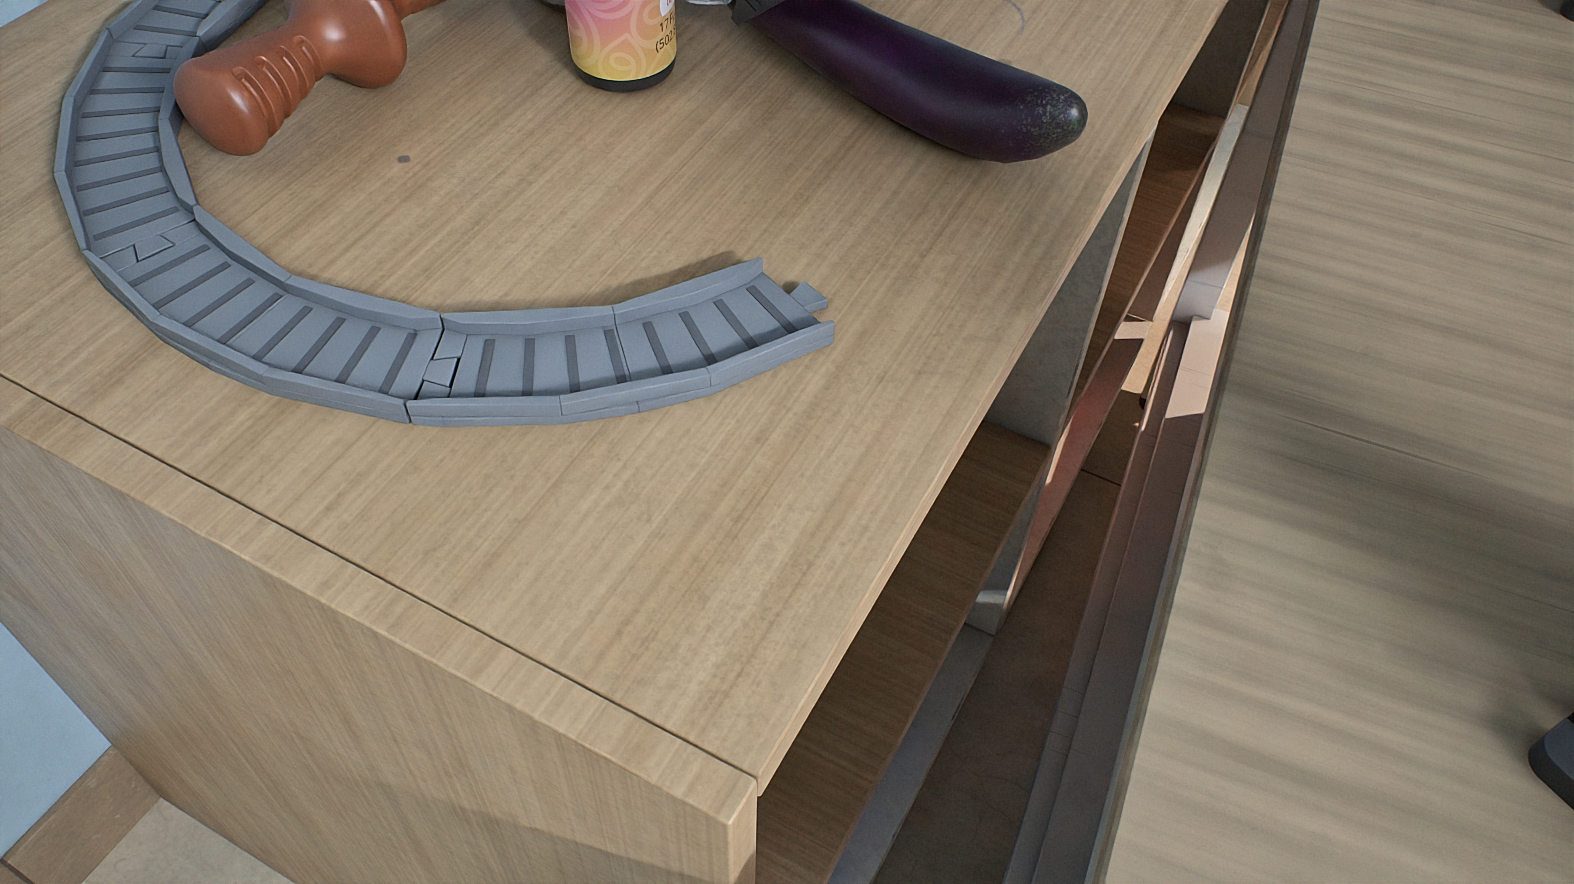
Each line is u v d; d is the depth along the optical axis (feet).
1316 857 1.153
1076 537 3.871
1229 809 1.181
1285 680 1.272
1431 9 2.113
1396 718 1.247
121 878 3.117
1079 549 3.841
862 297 1.711
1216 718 1.242
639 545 1.435
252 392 1.571
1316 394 1.530
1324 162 1.831
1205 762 1.211
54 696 2.805
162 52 2.016
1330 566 1.365
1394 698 1.262
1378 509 1.417
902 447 1.540
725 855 1.291
